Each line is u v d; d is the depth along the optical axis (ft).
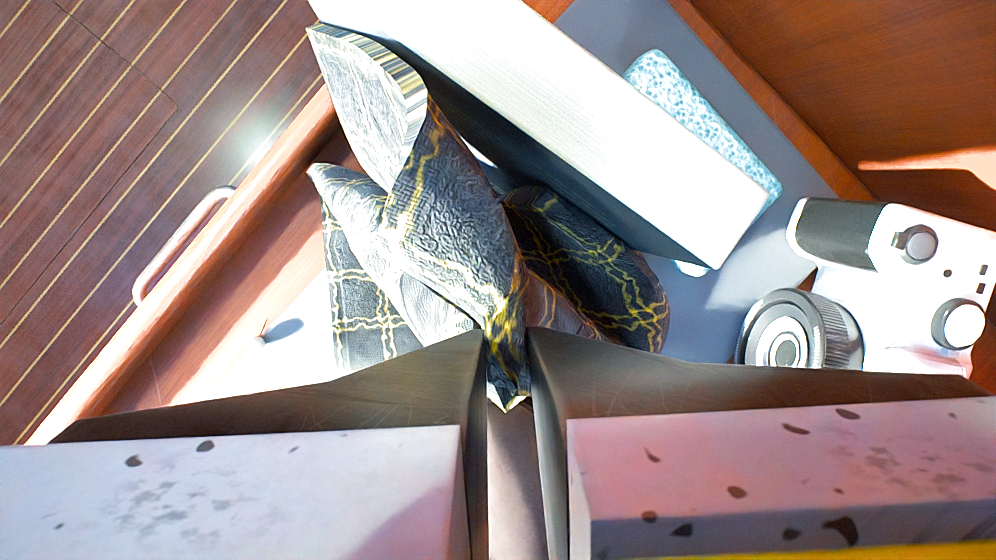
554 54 0.374
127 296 3.418
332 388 0.200
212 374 0.950
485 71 0.371
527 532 0.857
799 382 0.170
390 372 0.224
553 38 0.373
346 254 0.919
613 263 0.549
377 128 0.434
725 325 1.024
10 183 3.261
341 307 0.917
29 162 3.257
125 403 0.941
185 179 3.364
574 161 0.385
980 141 0.759
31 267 3.336
